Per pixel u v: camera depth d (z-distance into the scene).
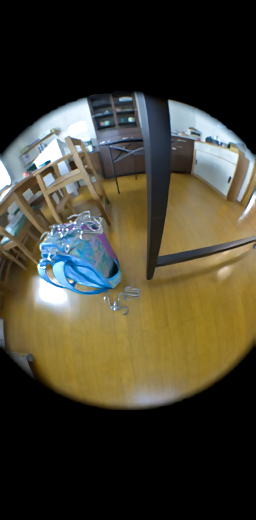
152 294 0.570
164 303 0.529
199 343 0.347
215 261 0.600
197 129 0.844
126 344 0.427
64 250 0.312
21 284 0.714
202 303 0.477
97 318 0.527
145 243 0.774
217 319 0.393
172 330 0.434
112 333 0.471
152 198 0.186
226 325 0.347
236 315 0.353
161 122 0.067
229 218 0.810
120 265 0.704
